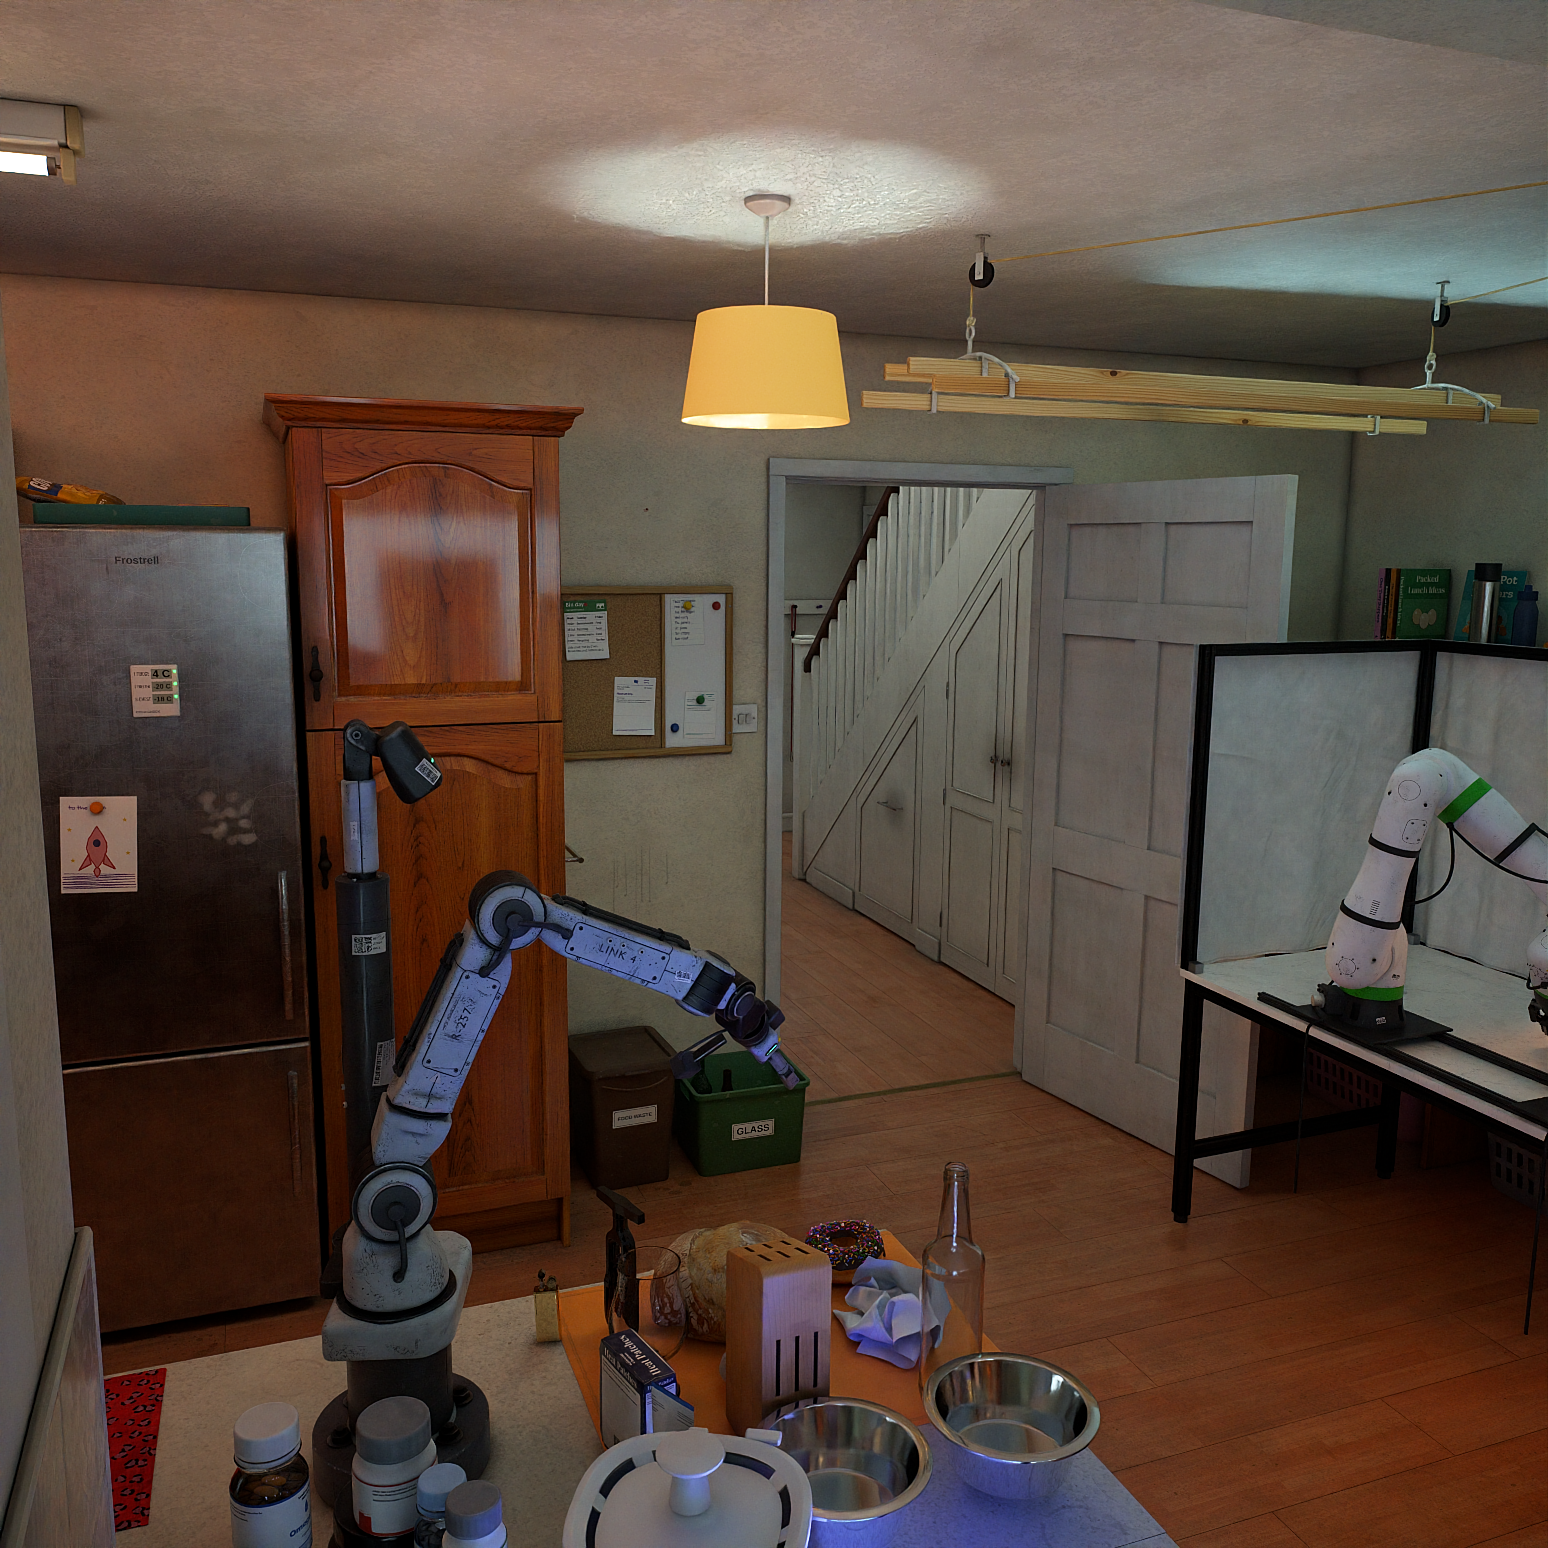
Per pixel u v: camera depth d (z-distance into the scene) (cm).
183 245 292.4
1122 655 412.2
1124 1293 333.2
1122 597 410.4
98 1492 84.5
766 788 415.2
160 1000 298.7
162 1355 304.3
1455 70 179.5
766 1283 128.6
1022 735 523.6
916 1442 124.4
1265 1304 328.9
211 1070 304.8
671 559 394.3
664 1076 383.2
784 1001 545.1
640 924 135.4
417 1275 127.3
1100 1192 385.4
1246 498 366.8
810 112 199.2
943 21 164.4
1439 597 437.4
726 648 402.7
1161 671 399.2
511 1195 342.9
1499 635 415.8
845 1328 155.1
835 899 700.9
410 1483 108.2
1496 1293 334.7
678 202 252.1
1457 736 370.3
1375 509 467.8
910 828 618.5
